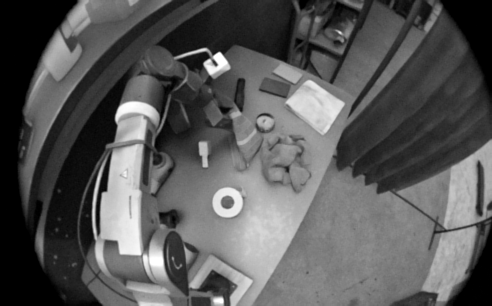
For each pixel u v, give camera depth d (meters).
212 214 0.551
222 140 0.631
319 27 1.248
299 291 1.223
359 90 1.860
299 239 1.362
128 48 0.356
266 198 0.571
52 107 0.118
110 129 0.441
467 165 1.609
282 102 0.686
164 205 0.554
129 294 0.439
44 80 0.147
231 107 0.416
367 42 2.226
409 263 1.251
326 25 1.401
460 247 1.214
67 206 0.348
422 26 2.772
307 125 0.657
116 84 0.387
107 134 0.437
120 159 0.166
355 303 1.162
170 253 0.154
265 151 0.581
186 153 0.613
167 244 0.155
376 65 2.043
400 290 1.161
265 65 0.751
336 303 1.175
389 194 1.481
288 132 0.645
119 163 0.165
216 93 0.361
